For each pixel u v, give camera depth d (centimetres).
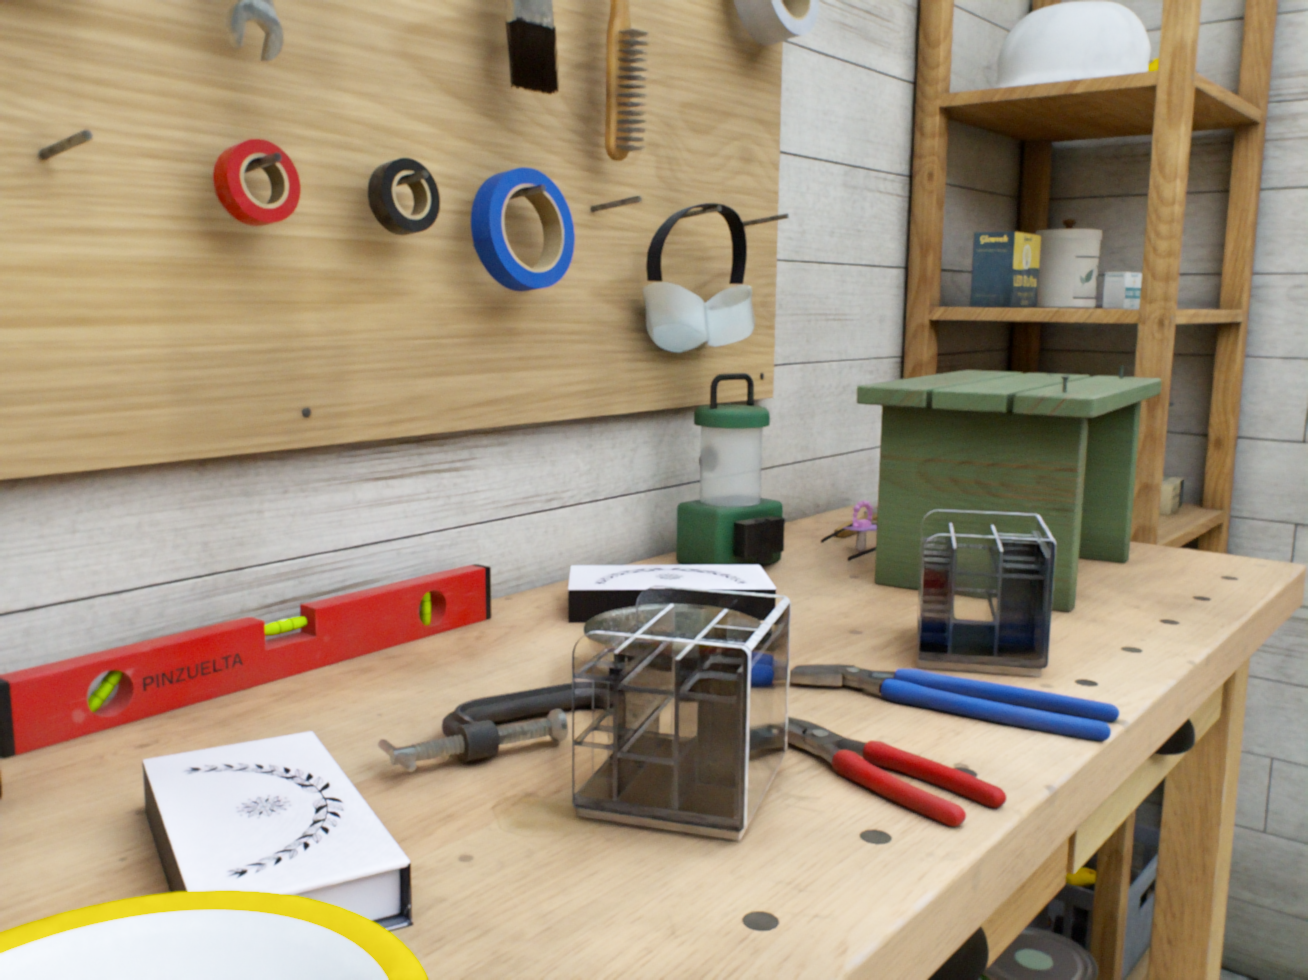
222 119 88.7
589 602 110.5
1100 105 172.8
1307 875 202.5
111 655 82.5
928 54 175.9
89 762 76.6
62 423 81.9
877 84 170.0
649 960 54.4
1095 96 165.3
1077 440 113.4
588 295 123.0
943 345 196.9
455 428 110.5
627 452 134.4
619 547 135.2
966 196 197.5
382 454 106.9
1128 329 210.4
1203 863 140.8
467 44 106.6
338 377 99.5
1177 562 139.6
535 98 114.0
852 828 68.2
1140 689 93.4
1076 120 187.2
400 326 104.1
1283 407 196.1
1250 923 209.3
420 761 77.4
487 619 111.7
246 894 50.5
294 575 100.9
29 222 78.7
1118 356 212.1
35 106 78.2
